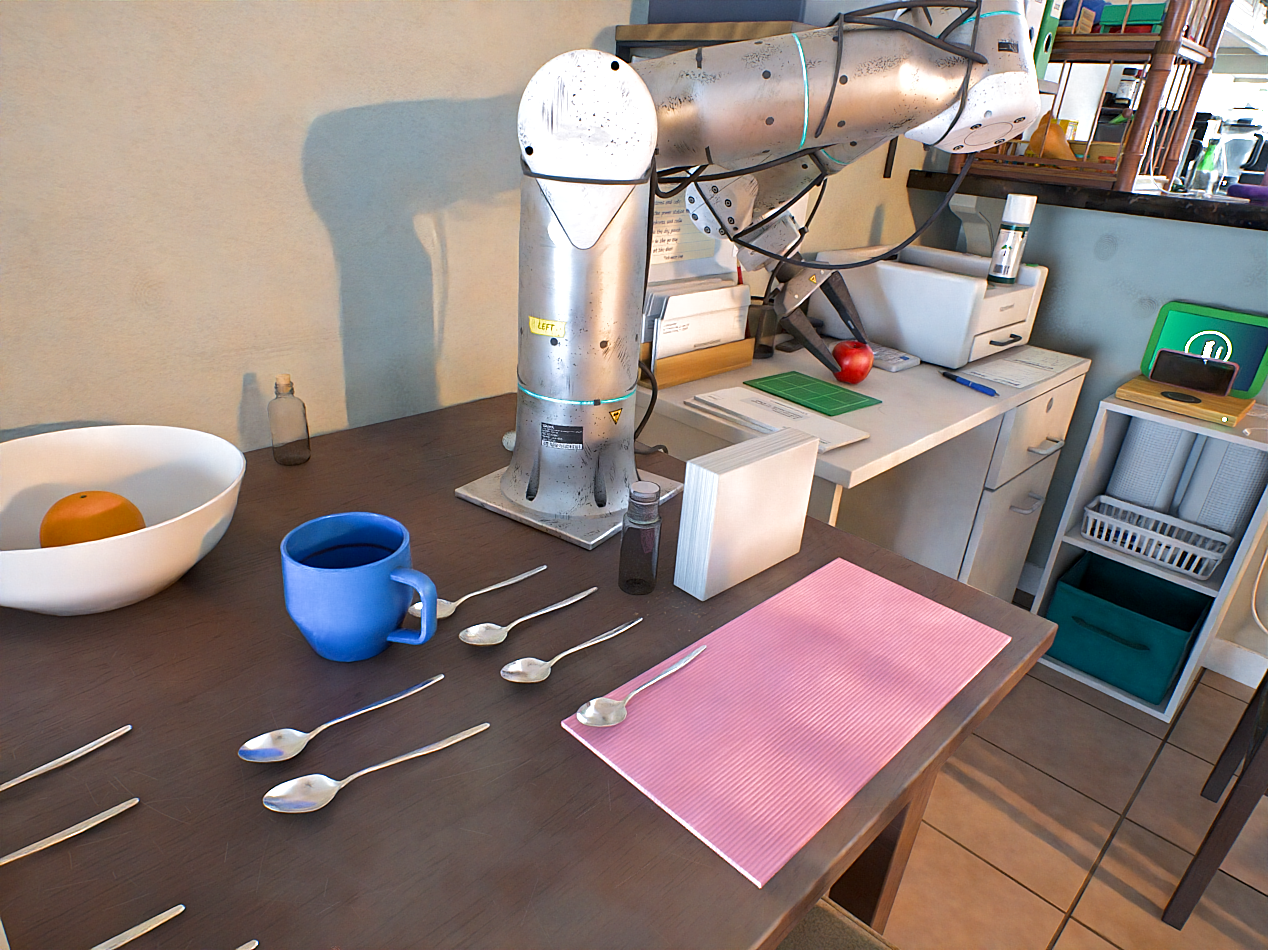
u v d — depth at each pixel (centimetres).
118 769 48.9
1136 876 138.0
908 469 157.0
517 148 106.9
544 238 71.8
